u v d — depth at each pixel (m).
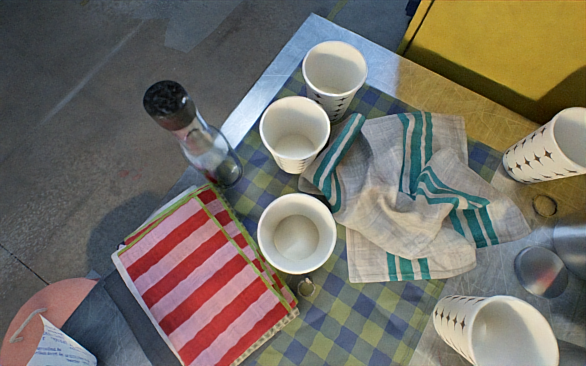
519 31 0.328
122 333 0.292
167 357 0.278
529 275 0.300
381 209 0.314
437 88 0.376
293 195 0.252
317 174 0.297
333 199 0.300
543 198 0.331
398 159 0.318
